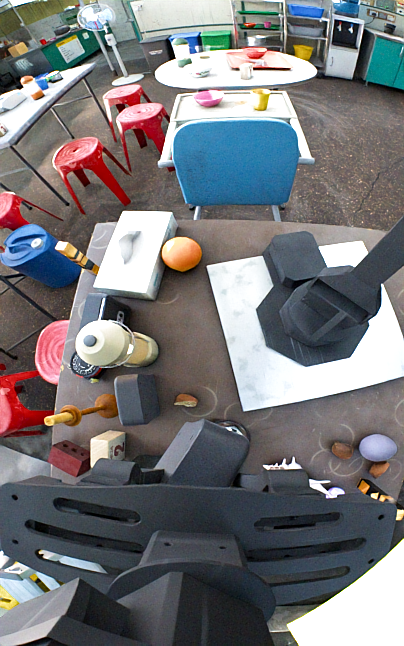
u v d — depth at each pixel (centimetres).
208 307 53.0
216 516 7.0
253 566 6.0
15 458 123.1
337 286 32.1
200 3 105.8
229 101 72.0
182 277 55.4
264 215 138.9
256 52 77.1
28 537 6.4
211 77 79.4
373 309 30.6
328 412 44.7
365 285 29.4
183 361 51.0
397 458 39.9
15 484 7.4
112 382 51.8
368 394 44.3
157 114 116.7
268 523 7.9
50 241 115.5
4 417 83.9
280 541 6.5
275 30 122.7
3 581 38.2
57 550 6.2
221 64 83.8
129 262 51.1
